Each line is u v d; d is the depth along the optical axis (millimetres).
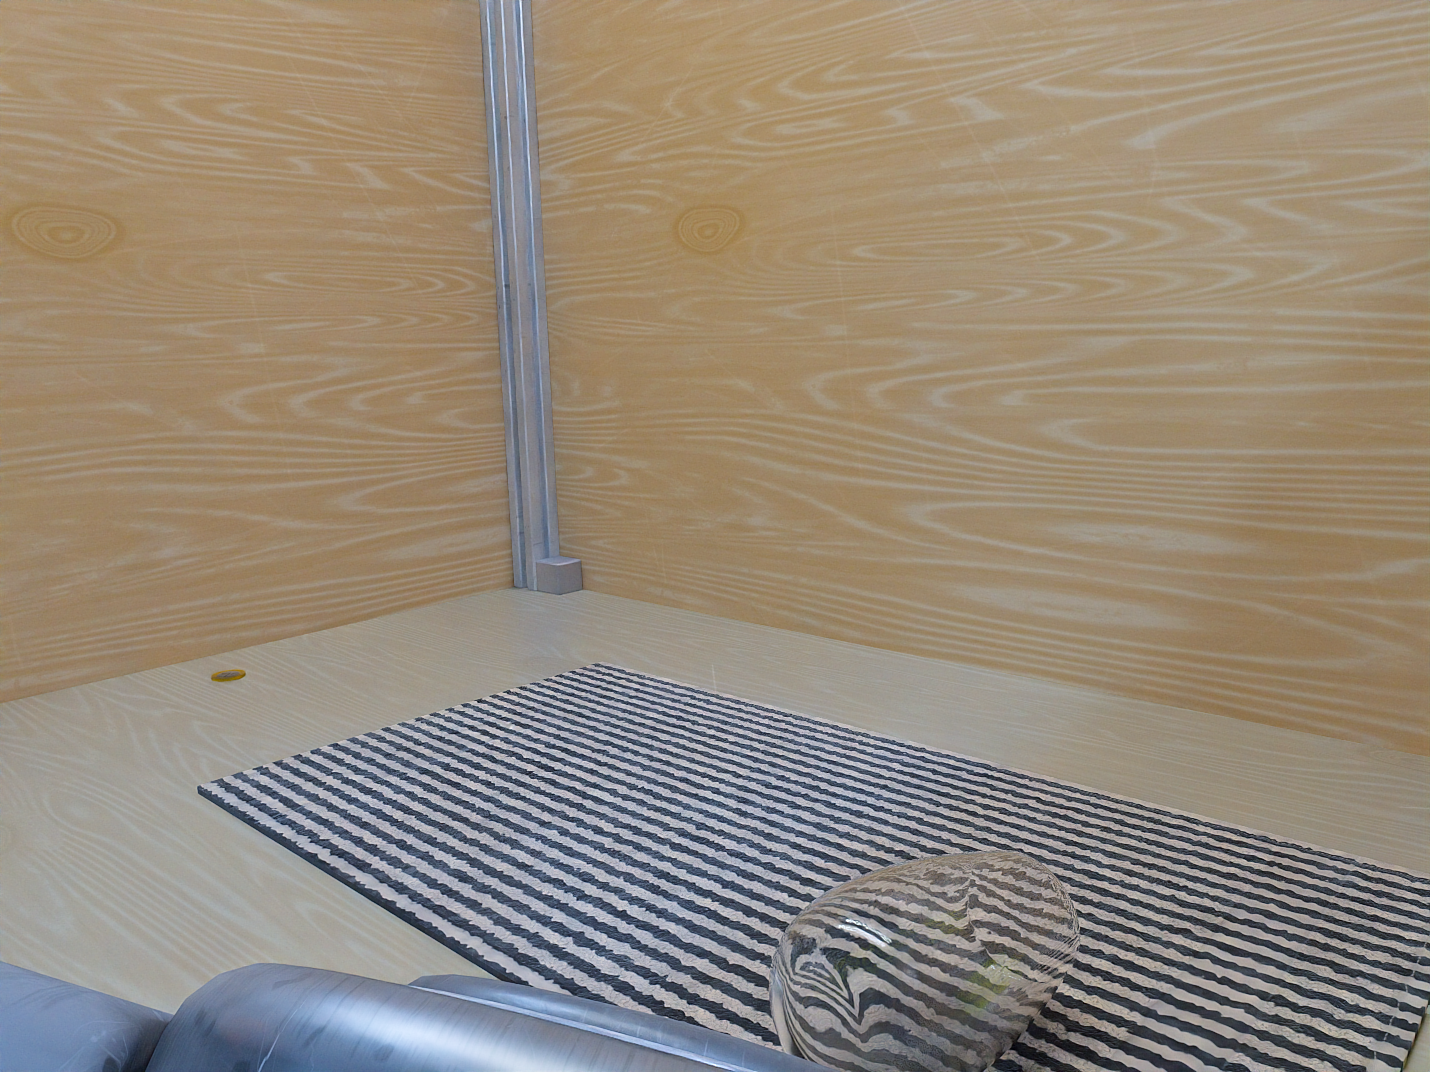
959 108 860
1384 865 558
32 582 911
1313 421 723
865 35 907
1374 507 706
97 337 930
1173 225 765
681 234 1079
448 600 1220
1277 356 732
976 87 848
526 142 1192
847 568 1002
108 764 760
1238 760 711
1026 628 889
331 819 652
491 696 874
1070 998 456
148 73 938
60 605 929
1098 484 830
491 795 681
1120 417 811
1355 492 712
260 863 607
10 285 878
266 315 1037
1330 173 695
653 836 619
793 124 969
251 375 1032
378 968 500
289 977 59
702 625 1089
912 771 700
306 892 573
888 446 953
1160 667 818
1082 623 855
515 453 1251
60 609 929
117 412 948
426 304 1163
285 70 1026
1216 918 514
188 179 972
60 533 923
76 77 898
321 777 717
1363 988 455
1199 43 735
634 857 594
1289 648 754
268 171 1024
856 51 915
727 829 625
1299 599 745
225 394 1015
